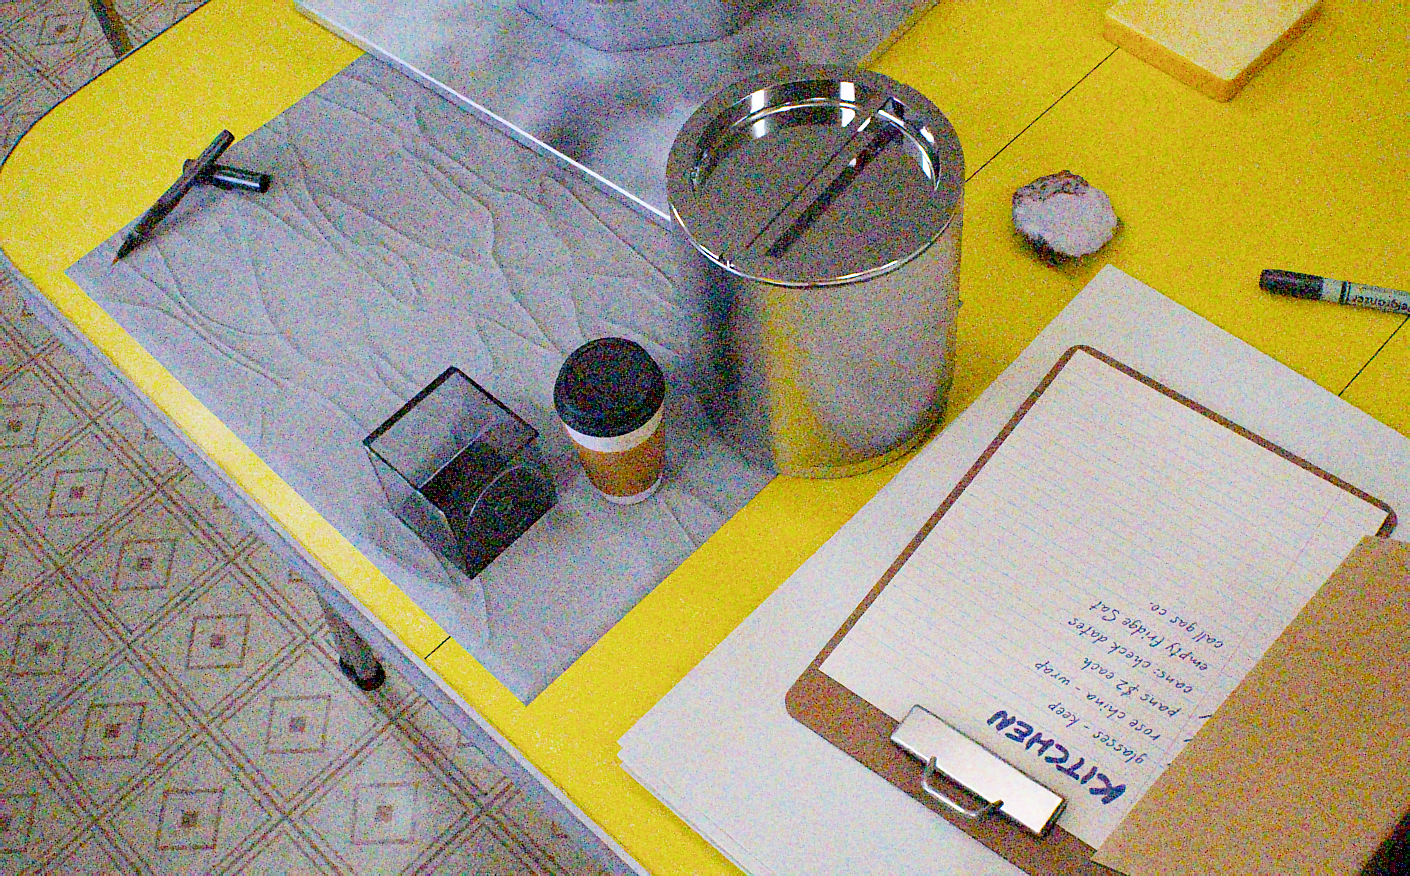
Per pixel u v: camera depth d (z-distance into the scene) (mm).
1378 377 1098
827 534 1066
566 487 1102
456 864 1770
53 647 1958
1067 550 1017
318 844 1794
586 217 1233
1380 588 882
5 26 2604
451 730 1858
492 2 1351
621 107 1271
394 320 1191
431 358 1170
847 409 1023
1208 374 1085
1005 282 1168
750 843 934
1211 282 1154
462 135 1291
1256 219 1182
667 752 969
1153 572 1003
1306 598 985
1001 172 1225
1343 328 1123
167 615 1971
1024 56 1290
